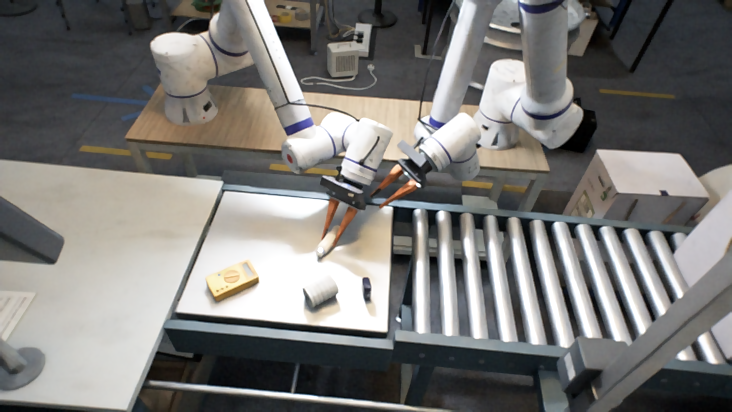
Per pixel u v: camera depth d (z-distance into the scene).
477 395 1.799
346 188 1.233
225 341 1.182
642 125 3.125
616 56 3.778
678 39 4.044
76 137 2.711
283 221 1.400
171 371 1.625
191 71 1.645
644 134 3.055
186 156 2.224
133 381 1.048
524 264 1.337
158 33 3.611
